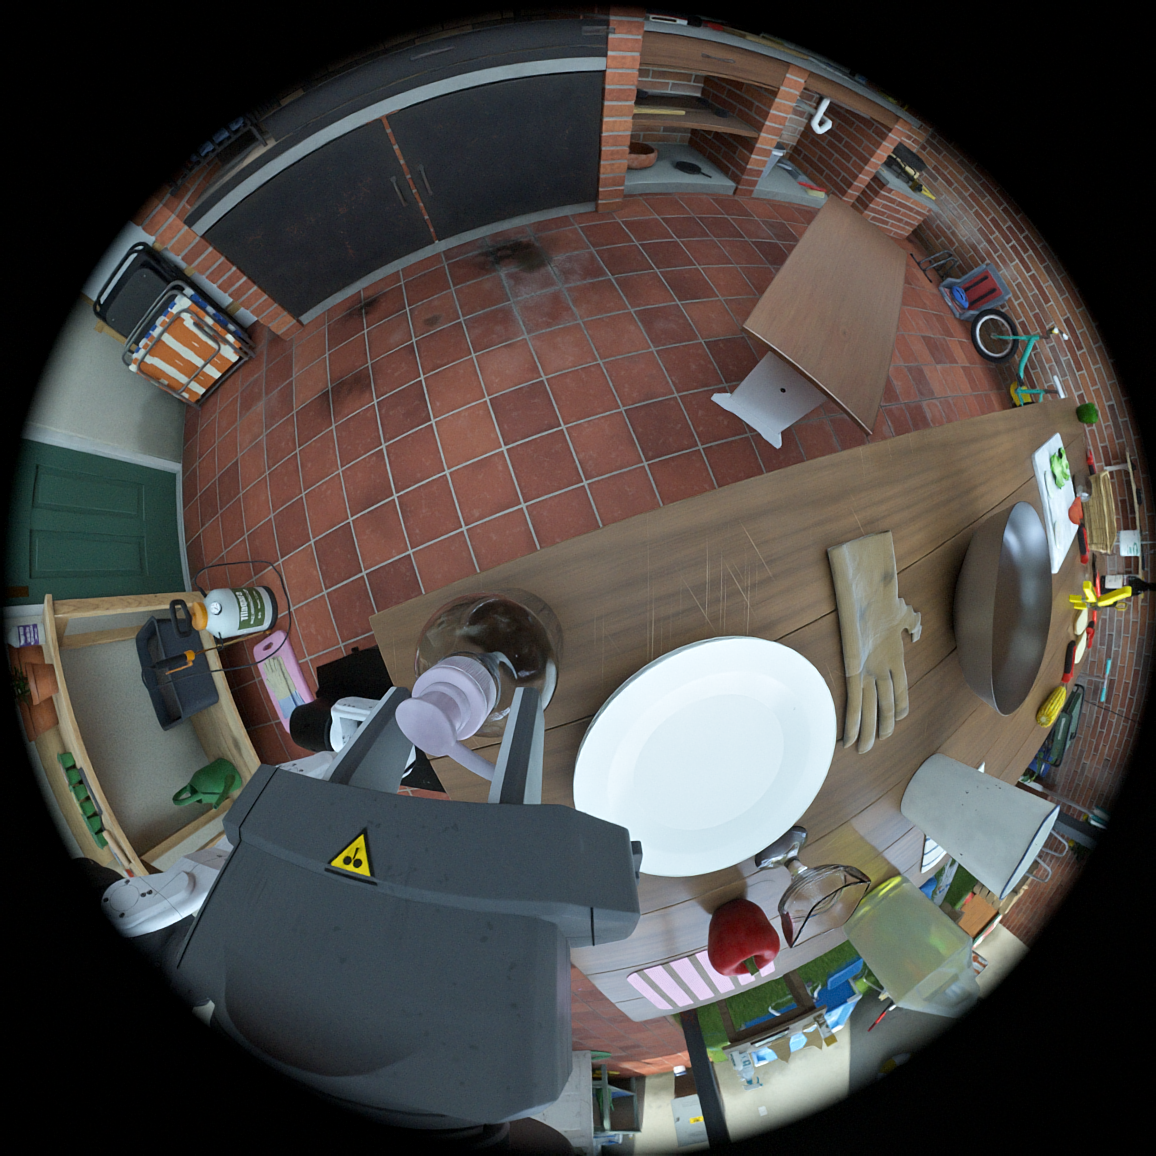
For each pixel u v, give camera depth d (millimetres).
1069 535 253
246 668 1011
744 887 271
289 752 1023
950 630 264
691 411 996
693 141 819
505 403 991
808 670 232
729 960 188
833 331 546
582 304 980
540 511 1003
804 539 260
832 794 268
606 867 54
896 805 271
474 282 972
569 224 963
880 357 548
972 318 900
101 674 418
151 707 619
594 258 972
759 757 249
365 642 1011
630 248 971
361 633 1010
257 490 989
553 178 733
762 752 249
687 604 261
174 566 932
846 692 265
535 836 55
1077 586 269
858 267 537
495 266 970
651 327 985
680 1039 1135
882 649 260
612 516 1005
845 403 552
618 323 984
